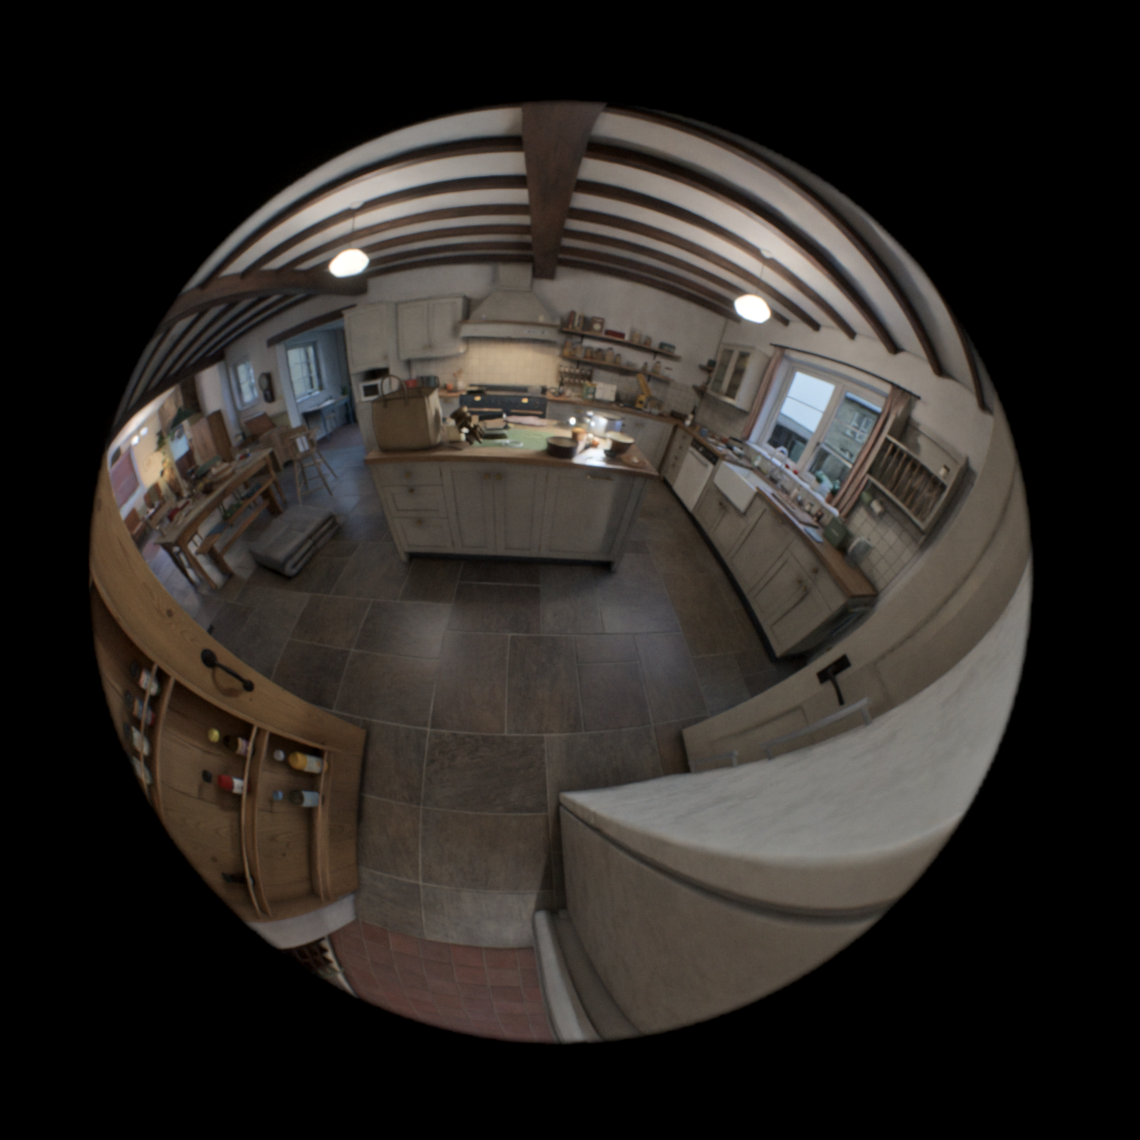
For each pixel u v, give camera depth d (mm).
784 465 2097
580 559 2075
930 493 555
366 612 1524
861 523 1207
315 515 1777
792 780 238
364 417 2546
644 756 1172
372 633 1429
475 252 1436
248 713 362
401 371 2454
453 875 639
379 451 1277
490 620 1654
